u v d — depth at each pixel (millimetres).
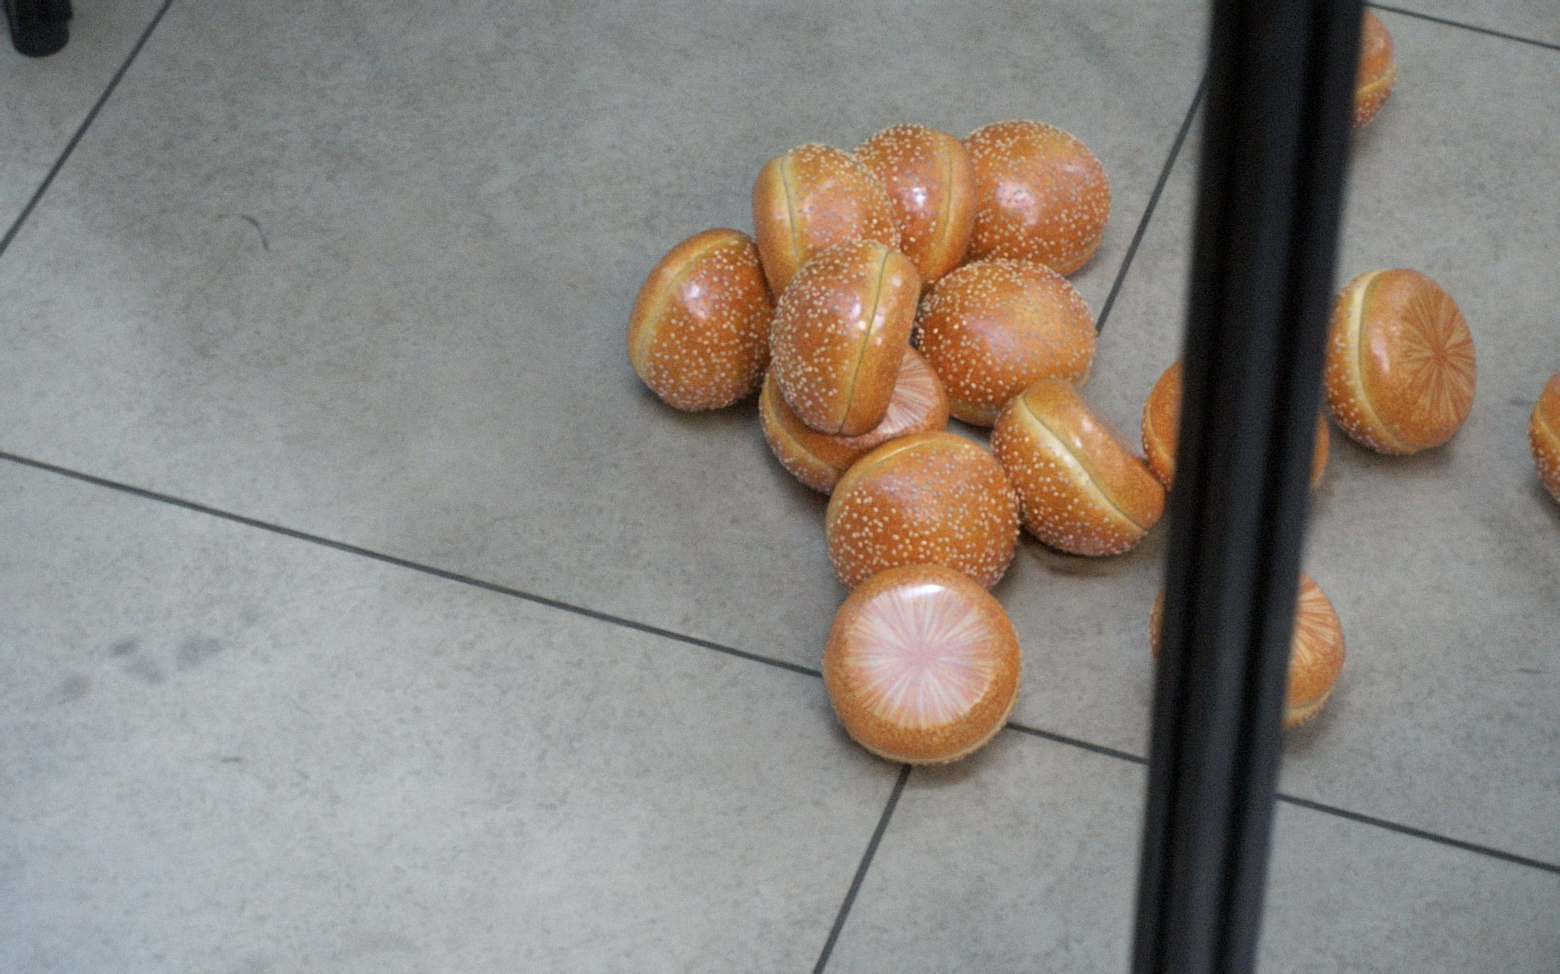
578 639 2353
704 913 2232
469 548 2396
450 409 2465
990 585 2335
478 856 2257
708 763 2296
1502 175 2587
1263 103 758
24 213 2575
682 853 2257
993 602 2268
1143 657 2342
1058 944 2218
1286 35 748
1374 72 2553
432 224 2564
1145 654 2344
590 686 2331
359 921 2229
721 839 2263
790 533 2403
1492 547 2393
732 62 2655
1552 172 2588
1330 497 2418
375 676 2336
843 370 2293
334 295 2525
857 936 2222
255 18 2684
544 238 2555
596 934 2223
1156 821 916
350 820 2272
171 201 2578
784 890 2241
